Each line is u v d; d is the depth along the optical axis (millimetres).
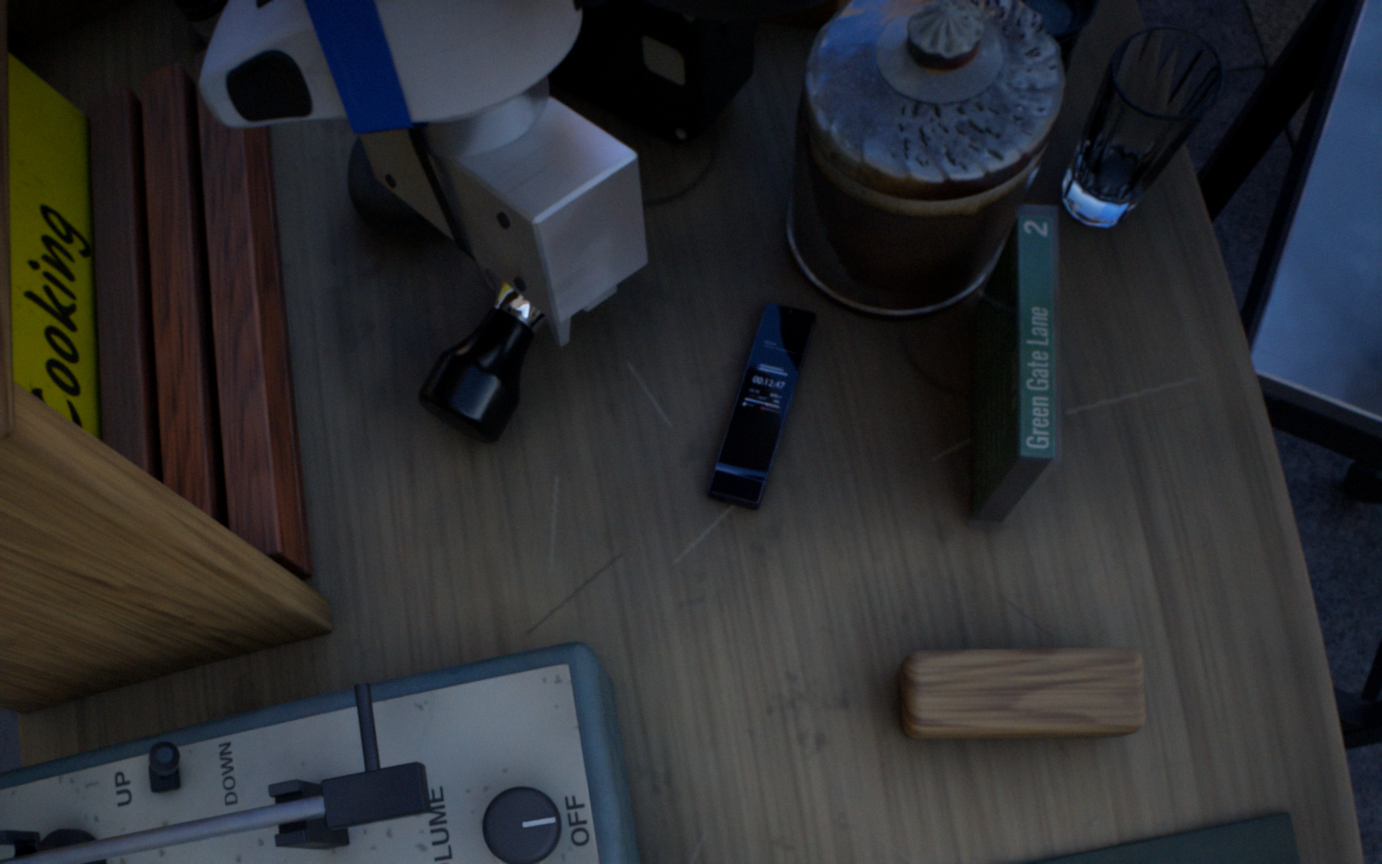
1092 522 361
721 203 395
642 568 401
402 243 428
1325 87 468
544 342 412
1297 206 453
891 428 379
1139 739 357
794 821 387
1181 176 352
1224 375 349
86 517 269
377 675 426
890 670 379
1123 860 355
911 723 352
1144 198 355
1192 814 352
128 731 454
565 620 408
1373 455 472
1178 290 353
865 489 382
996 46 275
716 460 395
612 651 404
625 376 404
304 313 438
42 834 372
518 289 319
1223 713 350
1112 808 359
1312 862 341
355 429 431
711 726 395
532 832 310
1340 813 339
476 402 377
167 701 449
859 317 382
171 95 416
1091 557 362
